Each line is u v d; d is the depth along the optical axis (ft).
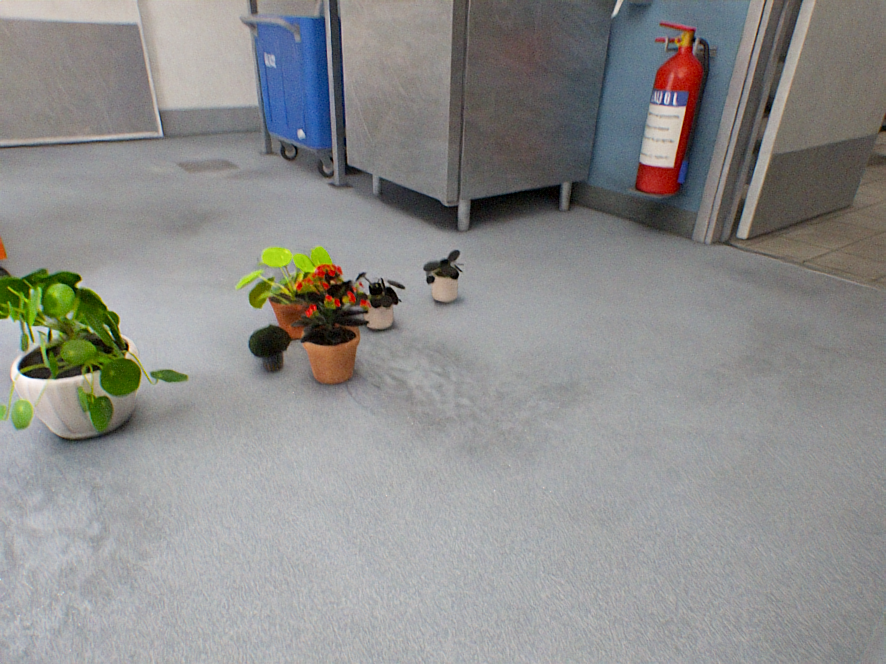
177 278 5.738
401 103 7.064
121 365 3.213
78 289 3.442
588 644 2.455
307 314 3.768
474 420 3.808
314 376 4.188
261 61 9.775
